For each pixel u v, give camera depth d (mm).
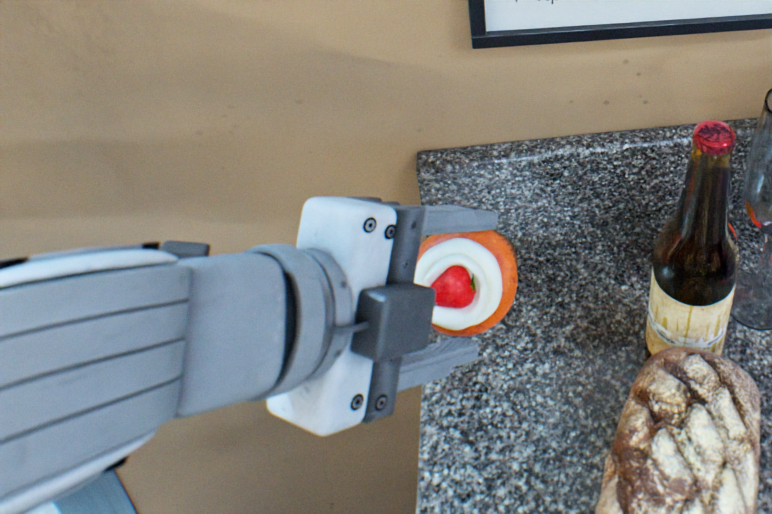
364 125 555
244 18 485
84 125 501
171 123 516
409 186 599
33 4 449
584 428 485
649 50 577
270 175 561
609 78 584
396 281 363
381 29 512
